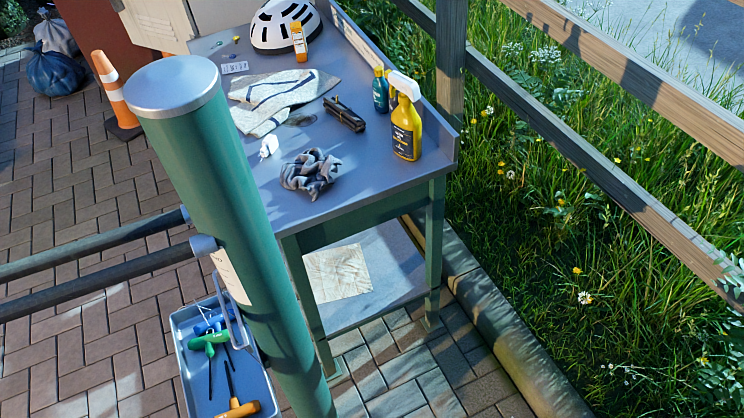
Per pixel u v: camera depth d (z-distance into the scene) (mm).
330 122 1398
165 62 552
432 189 1324
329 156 1225
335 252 1815
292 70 1581
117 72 2901
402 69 2793
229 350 1019
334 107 1399
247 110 1458
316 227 1256
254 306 820
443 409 1694
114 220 2404
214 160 591
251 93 1491
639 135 1749
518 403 1688
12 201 2556
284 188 1238
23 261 668
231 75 1596
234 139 610
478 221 2095
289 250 1240
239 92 1517
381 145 1317
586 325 1756
